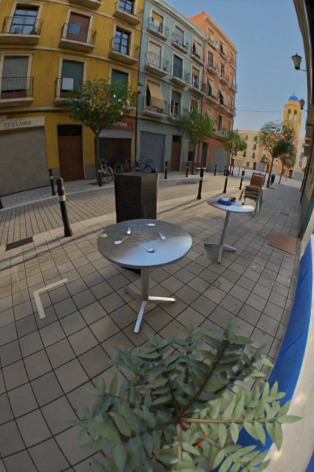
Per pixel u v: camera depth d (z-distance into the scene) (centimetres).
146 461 11.9
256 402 20.9
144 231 109.8
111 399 20.3
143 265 77.4
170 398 26.7
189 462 11.0
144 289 121.4
